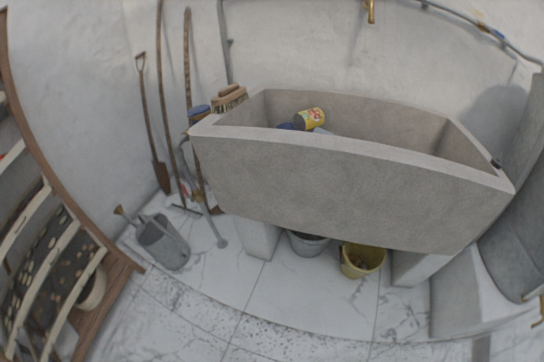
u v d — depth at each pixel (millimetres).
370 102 597
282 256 919
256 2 508
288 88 687
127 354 467
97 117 744
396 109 570
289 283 807
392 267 760
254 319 683
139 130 1088
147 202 1276
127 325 591
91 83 626
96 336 481
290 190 431
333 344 565
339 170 346
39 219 440
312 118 638
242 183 473
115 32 611
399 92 581
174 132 1177
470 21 204
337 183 369
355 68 593
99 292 563
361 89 642
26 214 238
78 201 708
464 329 286
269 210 516
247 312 709
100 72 654
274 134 375
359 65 578
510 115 321
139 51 782
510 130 355
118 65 753
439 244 374
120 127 930
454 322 354
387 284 726
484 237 390
